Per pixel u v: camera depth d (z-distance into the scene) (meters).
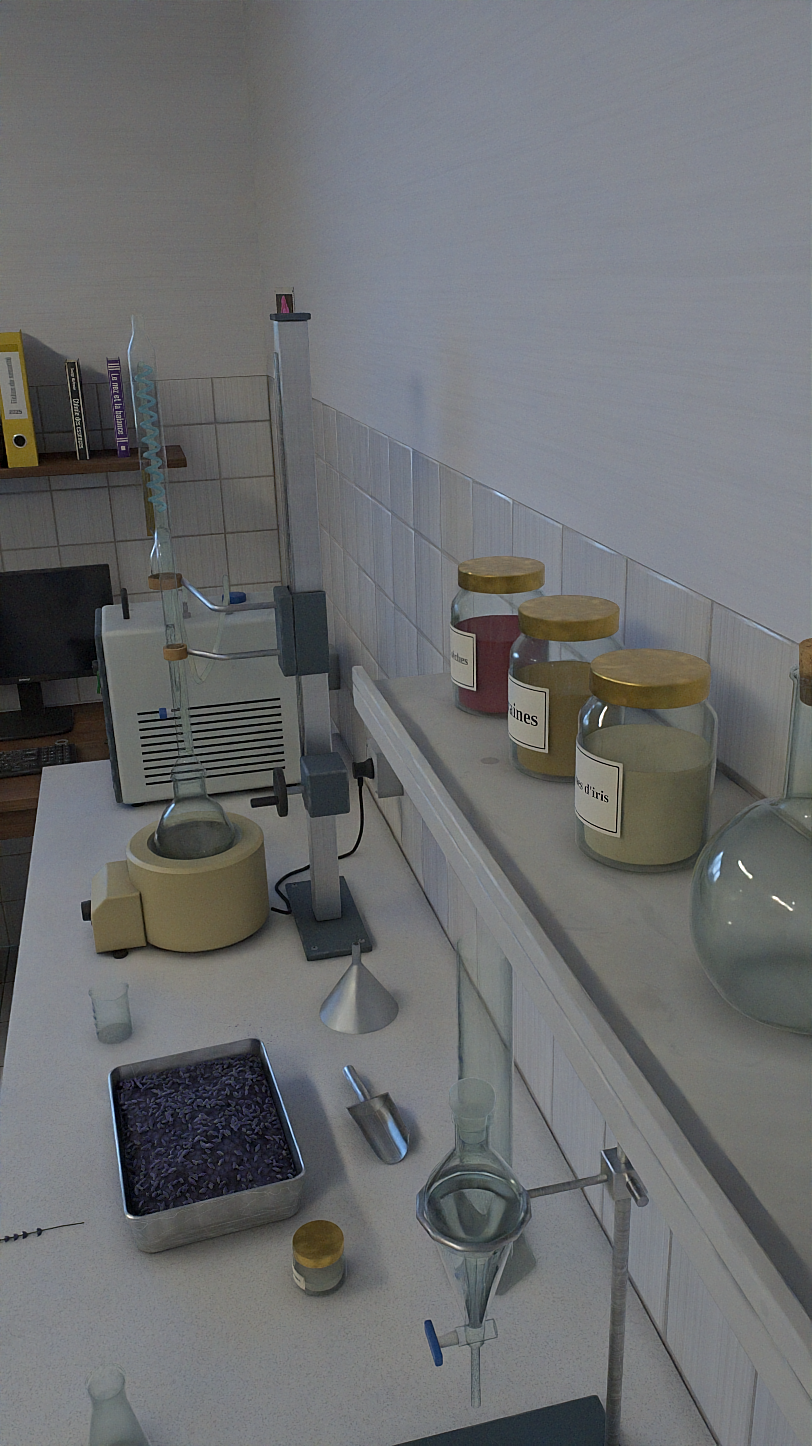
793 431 0.711
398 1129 1.355
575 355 1.032
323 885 1.783
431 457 1.553
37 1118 1.410
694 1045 0.545
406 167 1.513
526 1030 1.419
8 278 2.888
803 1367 0.374
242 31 2.829
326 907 1.798
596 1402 1.017
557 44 0.994
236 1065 1.426
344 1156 1.333
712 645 0.843
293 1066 1.489
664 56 0.815
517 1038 1.462
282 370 1.512
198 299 3.010
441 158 1.358
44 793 2.327
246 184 2.946
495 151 1.175
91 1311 1.140
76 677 3.074
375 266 1.747
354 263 1.889
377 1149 1.335
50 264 2.900
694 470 0.840
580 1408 1.012
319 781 1.640
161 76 2.820
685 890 0.683
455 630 0.954
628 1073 0.504
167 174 2.895
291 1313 1.131
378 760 1.944
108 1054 1.524
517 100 1.100
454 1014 1.585
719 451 0.802
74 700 3.288
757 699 0.789
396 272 1.626
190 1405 1.041
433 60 1.346
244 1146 1.268
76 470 2.822
